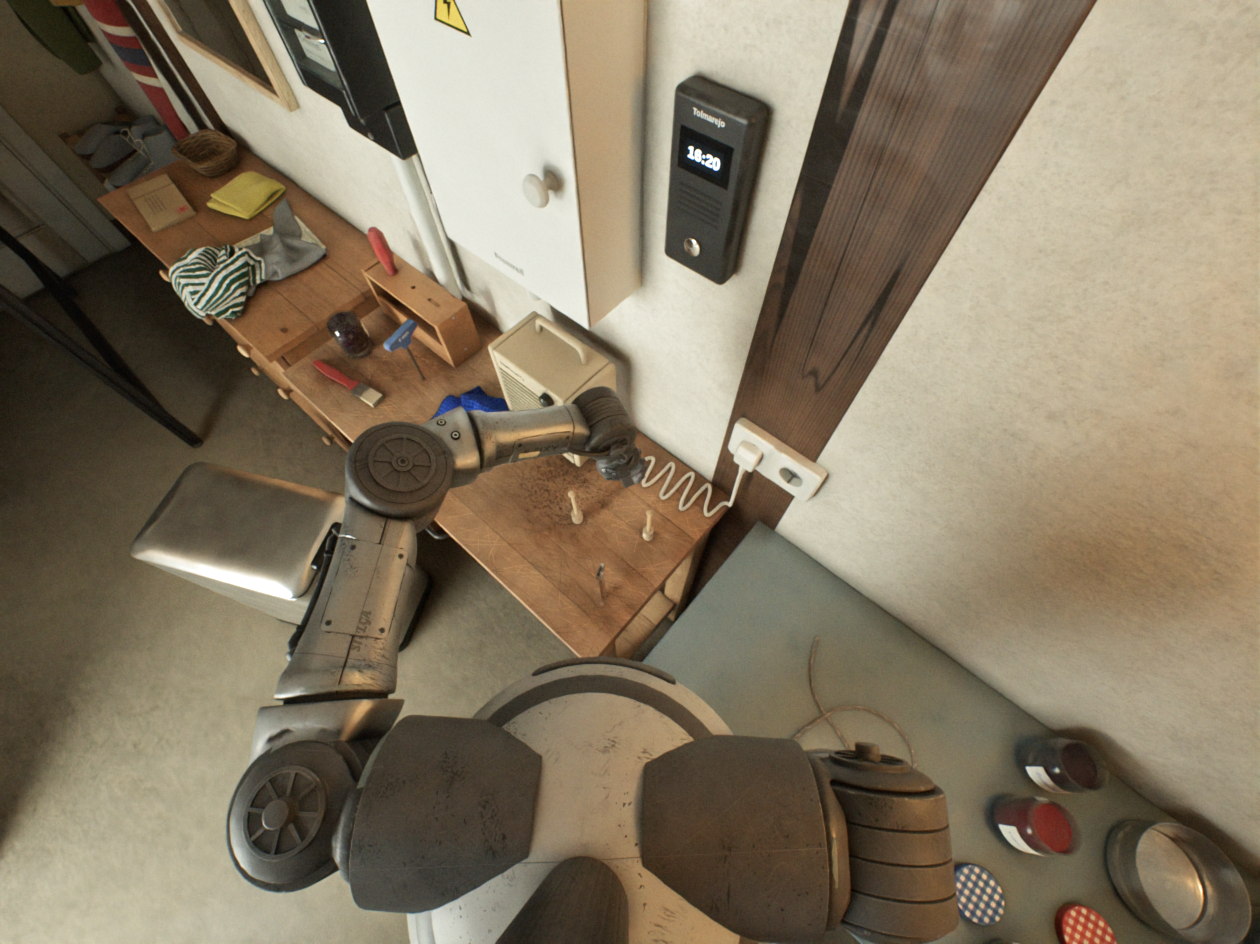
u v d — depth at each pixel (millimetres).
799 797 320
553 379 892
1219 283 355
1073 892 734
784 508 918
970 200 419
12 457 2103
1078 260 399
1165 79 312
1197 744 646
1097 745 779
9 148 2221
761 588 944
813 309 592
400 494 432
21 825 1511
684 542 978
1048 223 396
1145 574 538
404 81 631
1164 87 314
